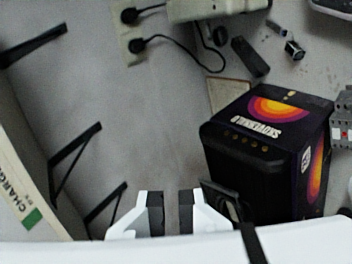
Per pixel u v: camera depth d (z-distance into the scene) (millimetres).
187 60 670
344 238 92
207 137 408
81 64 399
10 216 317
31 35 278
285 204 379
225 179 442
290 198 391
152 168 676
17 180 237
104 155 519
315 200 513
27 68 291
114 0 413
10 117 218
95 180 512
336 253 83
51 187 315
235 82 623
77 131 436
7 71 254
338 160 525
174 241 72
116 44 459
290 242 84
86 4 360
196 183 875
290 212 410
